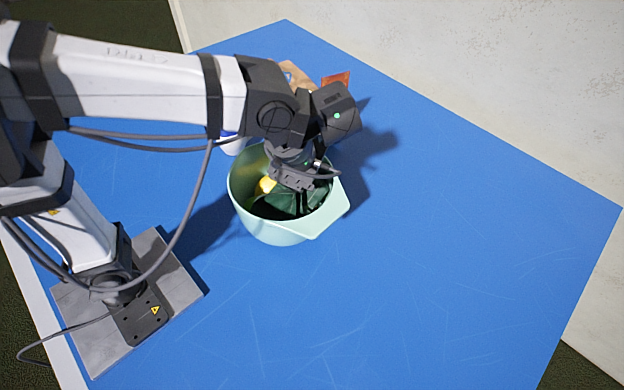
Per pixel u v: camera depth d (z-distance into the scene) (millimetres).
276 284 593
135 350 512
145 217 668
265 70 321
